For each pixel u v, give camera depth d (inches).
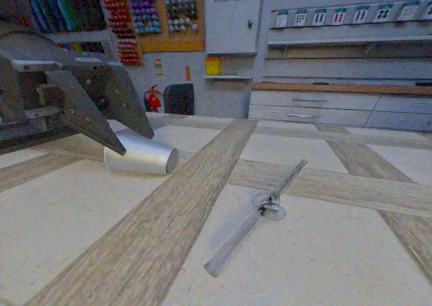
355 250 5.16
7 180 8.27
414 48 40.39
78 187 7.84
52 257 4.81
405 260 4.89
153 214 6.38
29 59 5.12
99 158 10.64
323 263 4.78
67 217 6.17
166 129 16.77
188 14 47.31
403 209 6.84
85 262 4.70
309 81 50.51
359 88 32.37
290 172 9.41
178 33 52.54
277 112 39.77
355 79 47.24
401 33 39.64
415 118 33.13
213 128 17.38
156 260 4.78
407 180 8.85
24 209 6.51
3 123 11.97
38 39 6.25
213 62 50.93
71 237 5.41
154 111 66.65
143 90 67.80
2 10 5.55
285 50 45.32
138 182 8.29
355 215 6.49
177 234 5.58
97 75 6.80
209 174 9.08
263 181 8.54
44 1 57.98
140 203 6.92
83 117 6.76
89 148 12.08
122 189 7.76
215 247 5.17
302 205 6.96
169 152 8.21
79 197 7.20
